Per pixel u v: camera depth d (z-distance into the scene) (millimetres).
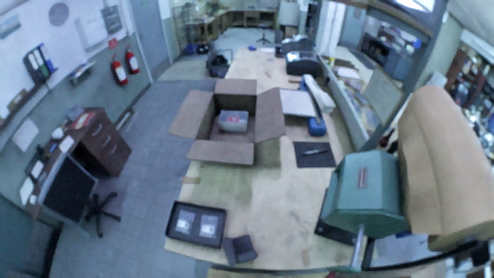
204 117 676
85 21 1014
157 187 1487
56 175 578
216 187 609
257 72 1243
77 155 1263
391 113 450
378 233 298
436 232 98
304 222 507
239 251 427
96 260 854
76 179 761
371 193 288
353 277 567
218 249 451
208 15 4225
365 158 368
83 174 839
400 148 294
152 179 1545
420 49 271
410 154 235
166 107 2375
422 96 236
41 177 635
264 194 589
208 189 603
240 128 781
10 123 429
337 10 2231
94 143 1167
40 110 797
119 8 1548
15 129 494
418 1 1358
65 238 879
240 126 771
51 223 806
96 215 1085
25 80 545
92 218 1142
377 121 979
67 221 910
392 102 442
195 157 492
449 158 125
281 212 539
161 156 1752
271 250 448
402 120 299
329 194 440
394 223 240
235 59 1432
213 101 808
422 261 116
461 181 88
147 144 1871
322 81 1177
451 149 126
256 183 621
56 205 537
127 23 1834
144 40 2379
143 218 1250
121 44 1863
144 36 2346
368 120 990
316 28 1372
